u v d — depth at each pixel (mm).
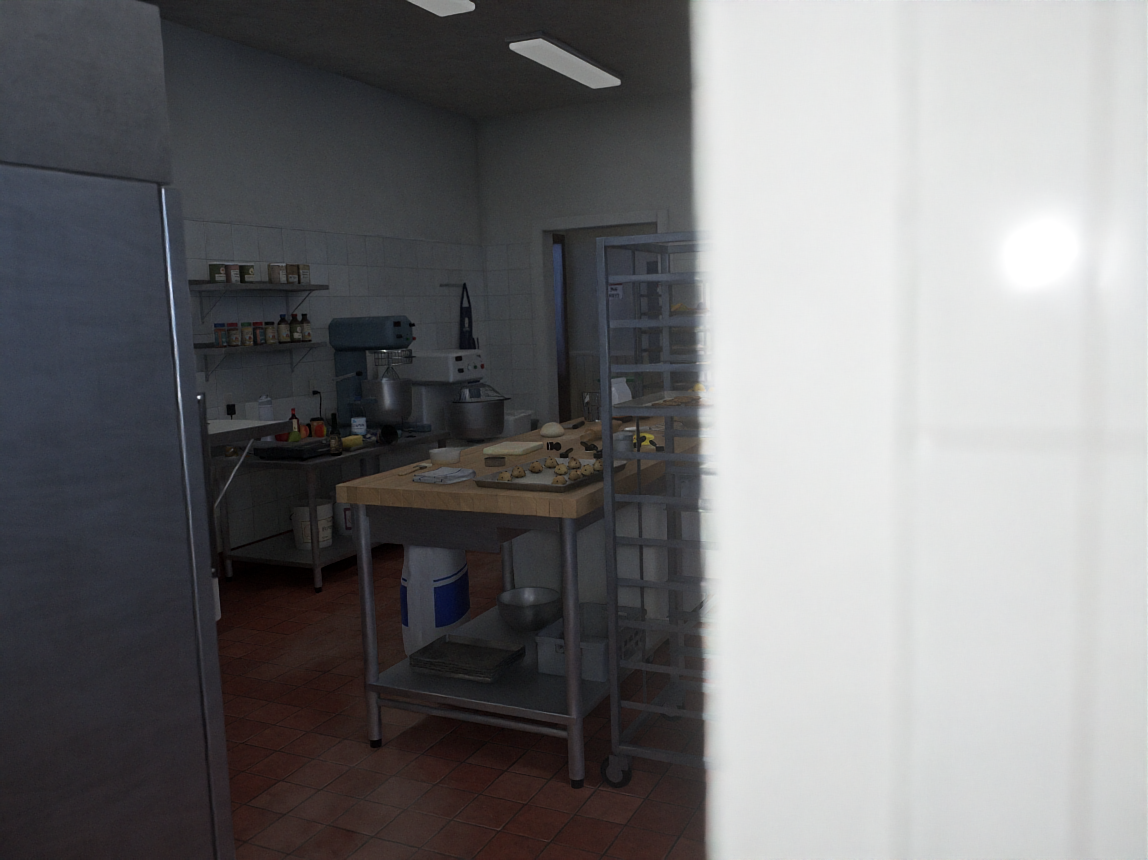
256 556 5248
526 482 3017
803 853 441
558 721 2892
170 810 1865
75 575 1667
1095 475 388
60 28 1621
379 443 5628
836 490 414
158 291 1814
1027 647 406
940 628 420
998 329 395
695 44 5787
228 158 5378
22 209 1566
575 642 2845
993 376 398
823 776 432
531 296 7750
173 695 1866
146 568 1802
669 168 7128
